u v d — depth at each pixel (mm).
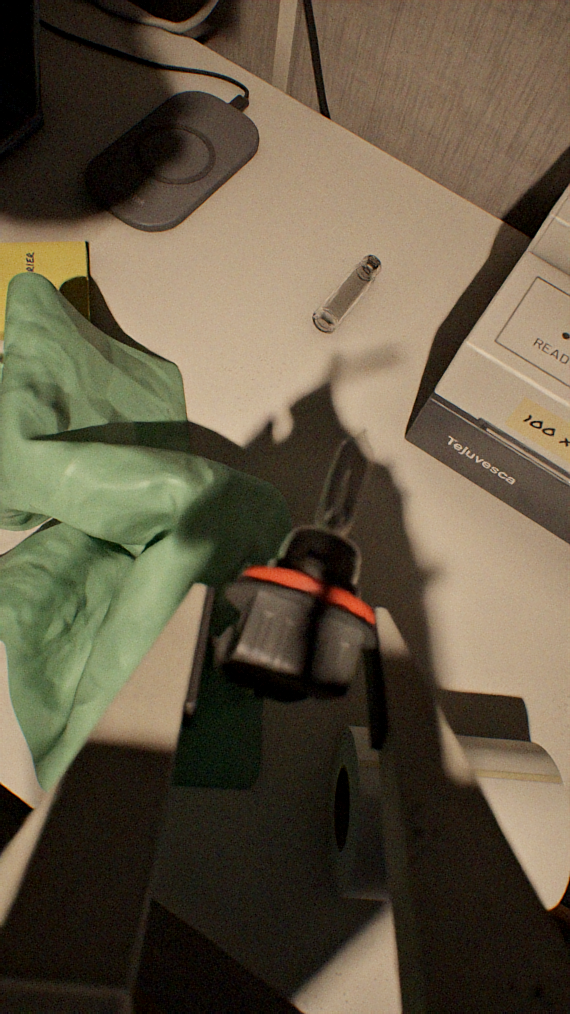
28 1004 79
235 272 512
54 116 546
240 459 455
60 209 512
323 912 363
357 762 323
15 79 510
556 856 315
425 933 95
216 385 474
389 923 365
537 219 587
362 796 312
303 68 602
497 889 102
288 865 369
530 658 430
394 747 121
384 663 138
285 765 388
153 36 595
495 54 503
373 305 517
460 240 552
